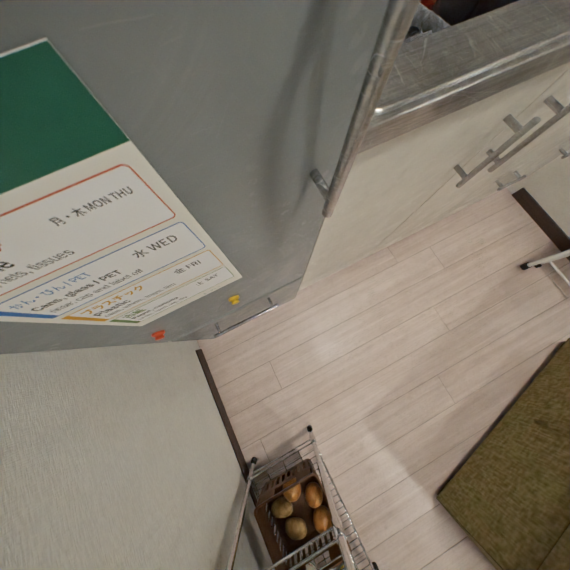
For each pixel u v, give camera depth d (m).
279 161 0.161
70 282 0.172
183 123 0.107
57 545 0.264
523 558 0.552
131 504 0.370
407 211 0.560
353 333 0.975
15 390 0.295
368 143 0.207
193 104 0.102
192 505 0.499
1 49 0.065
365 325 0.984
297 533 0.663
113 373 0.460
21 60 0.068
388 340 0.968
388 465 0.851
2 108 0.075
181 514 0.458
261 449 0.866
